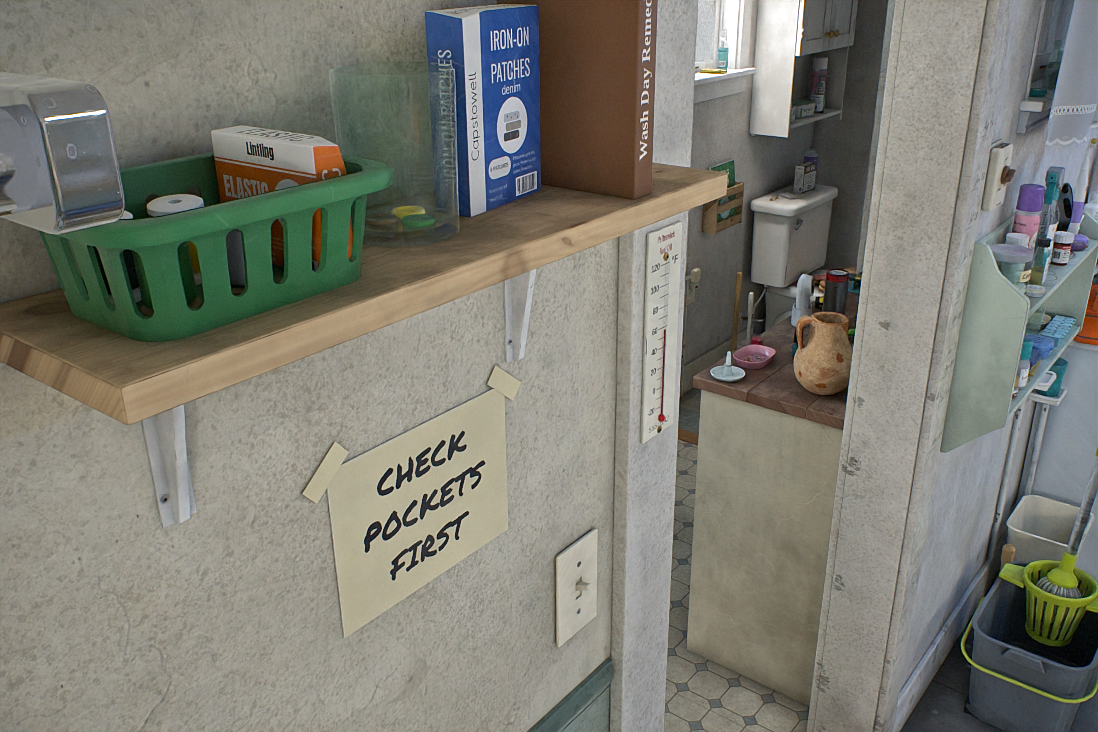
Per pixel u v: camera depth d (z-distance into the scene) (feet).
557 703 3.528
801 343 7.593
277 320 1.568
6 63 1.581
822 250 15.530
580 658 3.584
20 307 1.639
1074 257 7.420
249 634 2.285
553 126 2.367
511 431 2.911
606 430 3.343
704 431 8.224
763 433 7.861
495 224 2.099
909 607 7.285
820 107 14.619
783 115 13.723
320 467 2.327
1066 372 9.525
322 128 2.105
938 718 8.313
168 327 1.479
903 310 6.369
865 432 6.817
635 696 3.880
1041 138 7.323
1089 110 6.631
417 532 2.669
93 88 0.771
